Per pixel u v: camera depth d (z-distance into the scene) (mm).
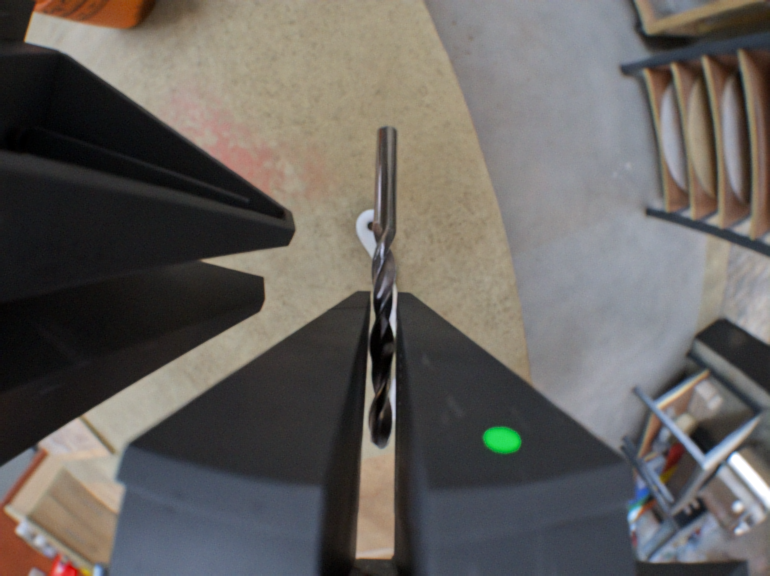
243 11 157
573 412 1441
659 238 1071
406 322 76
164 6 144
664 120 740
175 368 269
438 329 71
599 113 871
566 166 950
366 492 361
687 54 487
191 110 183
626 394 1442
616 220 1033
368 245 222
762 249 484
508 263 243
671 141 769
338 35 172
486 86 845
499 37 776
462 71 825
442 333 69
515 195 987
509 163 945
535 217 1019
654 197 997
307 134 199
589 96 848
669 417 1208
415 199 220
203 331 64
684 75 571
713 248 1106
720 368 1121
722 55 425
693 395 1228
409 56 180
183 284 66
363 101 192
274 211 75
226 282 77
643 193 990
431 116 198
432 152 208
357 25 170
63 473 801
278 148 201
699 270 1152
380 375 101
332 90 188
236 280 80
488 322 263
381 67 183
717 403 1050
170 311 57
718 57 426
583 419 1479
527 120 888
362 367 77
